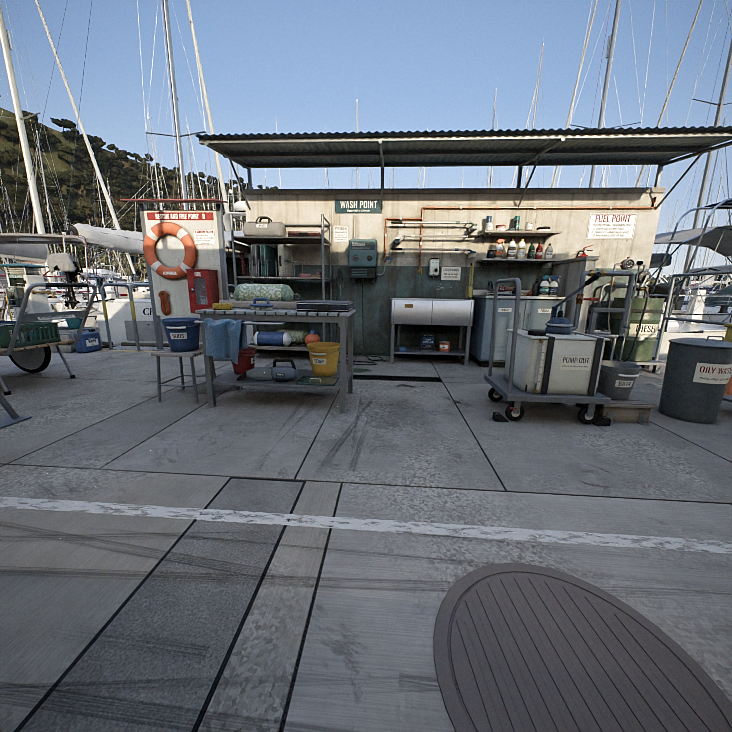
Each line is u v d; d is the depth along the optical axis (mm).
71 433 2030
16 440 1927
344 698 734
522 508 1391
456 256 4265
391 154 3639
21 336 2779
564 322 2327
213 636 860
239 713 706
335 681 766
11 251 11406
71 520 1277
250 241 4150
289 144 3461
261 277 3963
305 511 1351
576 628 892
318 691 746
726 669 803
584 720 701
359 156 3696
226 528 1247
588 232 4091
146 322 5804
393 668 794
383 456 1809
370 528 1258
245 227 3958
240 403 2607
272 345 4202
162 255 4480
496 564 1099
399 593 991
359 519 1306
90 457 1749
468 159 3998
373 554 1136
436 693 746
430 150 3604
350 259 4116
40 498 1406
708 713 716
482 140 3131
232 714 704
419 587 1013
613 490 1530
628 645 850
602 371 2411
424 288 4381
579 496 1480
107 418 2279
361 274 4154
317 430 2130
